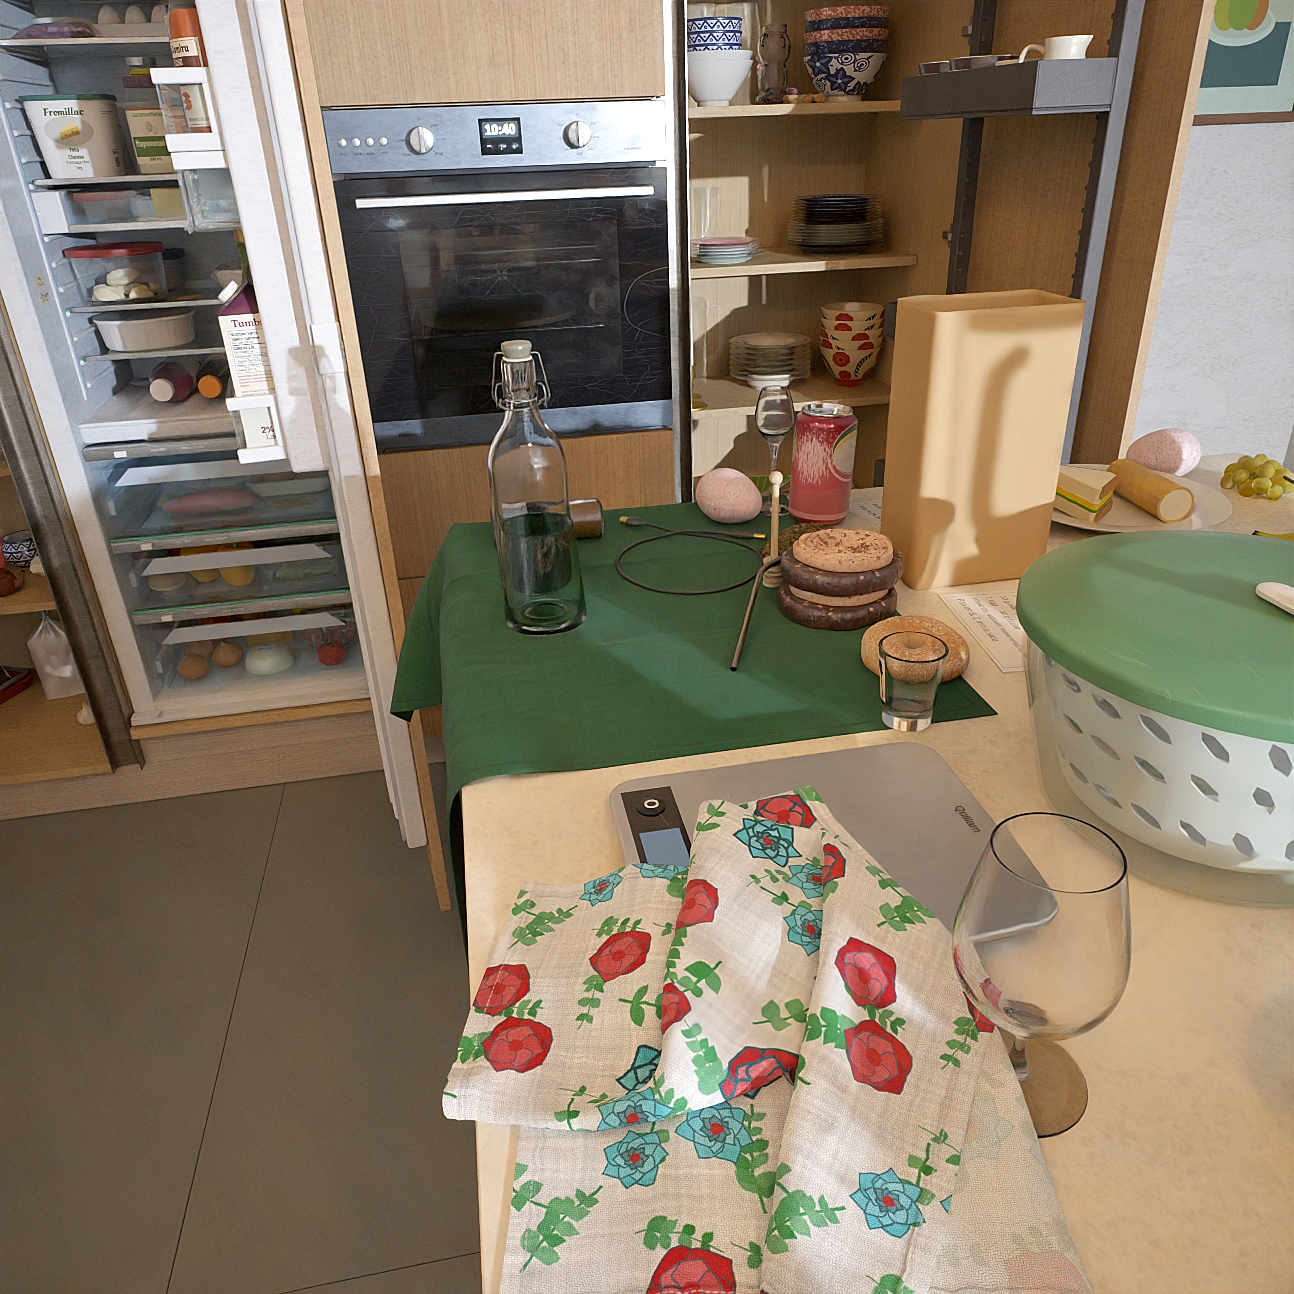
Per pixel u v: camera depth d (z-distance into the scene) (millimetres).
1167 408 2954
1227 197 2700
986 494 896
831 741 707
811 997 461
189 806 2237
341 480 1404
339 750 2295
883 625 805
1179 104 1392
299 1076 1578
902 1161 408
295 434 1408
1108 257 1577
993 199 1874
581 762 691
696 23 1978
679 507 1138
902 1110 429
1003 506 905
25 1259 1331
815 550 871
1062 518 1032
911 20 2114
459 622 893
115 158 1865
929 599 913
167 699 2175
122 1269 1315
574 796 659
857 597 855
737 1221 391
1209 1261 379
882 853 566
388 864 2035
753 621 880
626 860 569
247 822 2177
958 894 534
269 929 1877
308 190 1237
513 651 835
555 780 676
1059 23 1623
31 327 1803
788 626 869
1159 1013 484
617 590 951
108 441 1949
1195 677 487
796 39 2276
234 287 1374
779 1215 382
